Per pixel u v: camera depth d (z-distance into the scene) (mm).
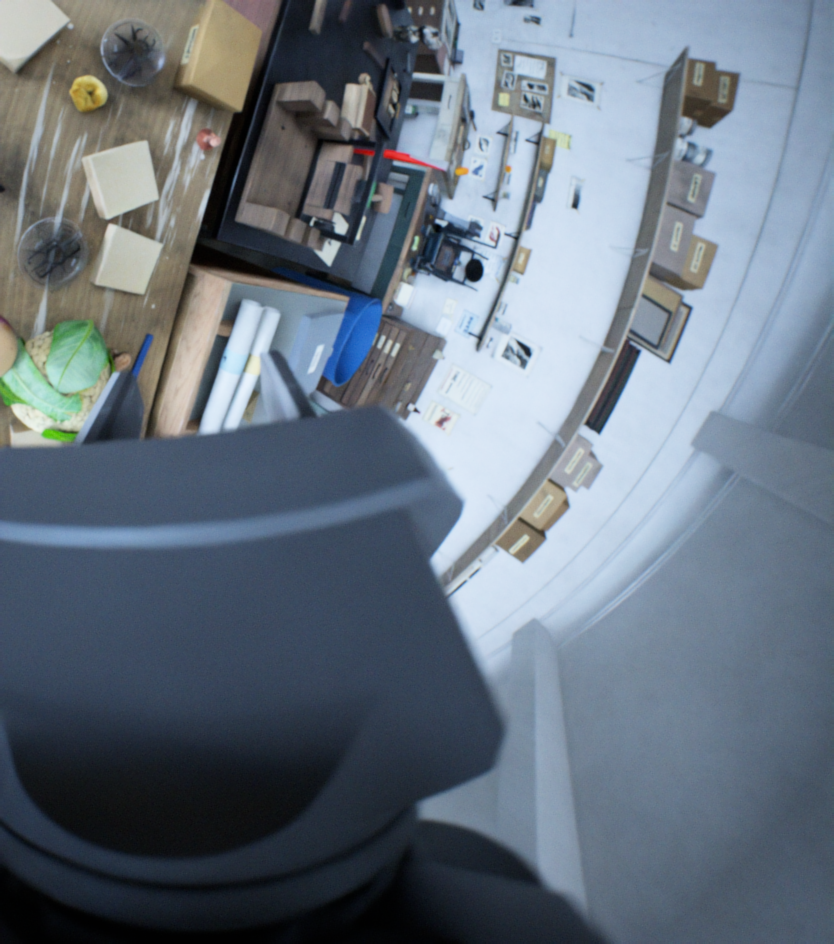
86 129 358
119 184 402
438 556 2097
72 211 402
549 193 1432
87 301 481
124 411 107
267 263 2179
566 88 1068
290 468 51
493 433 1887
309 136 606
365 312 2055
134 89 367
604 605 739
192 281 624
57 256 418
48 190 368
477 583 1747
